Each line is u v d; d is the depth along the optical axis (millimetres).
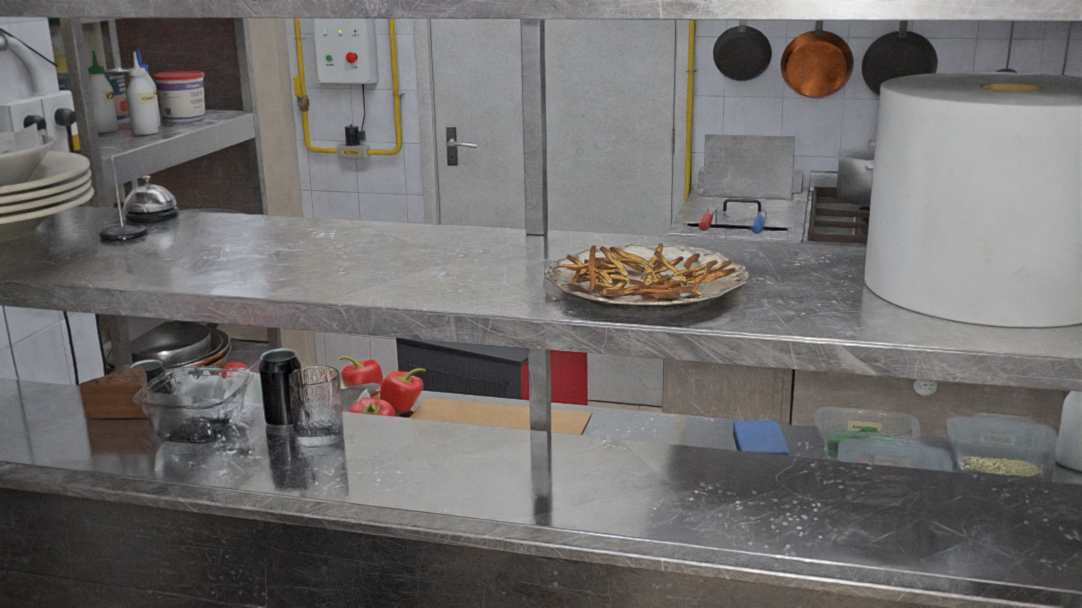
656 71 3785
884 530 1416
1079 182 1172
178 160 2658
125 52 4293
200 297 1393
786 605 1340
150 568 1585
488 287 1397
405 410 2063
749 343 1227
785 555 1364
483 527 1433
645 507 1483
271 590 1541
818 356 1211
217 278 1453
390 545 1463
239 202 4381
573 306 1321
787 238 3161
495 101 3967
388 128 4105
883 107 1296
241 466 1617
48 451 1674
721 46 3623
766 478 1556
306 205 4298
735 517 1454
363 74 3980
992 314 1228
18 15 1328
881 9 1080
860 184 3407
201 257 1550
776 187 3601
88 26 3002
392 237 1638
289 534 1500
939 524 1428
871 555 1360
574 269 1414
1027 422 3090
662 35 3741
